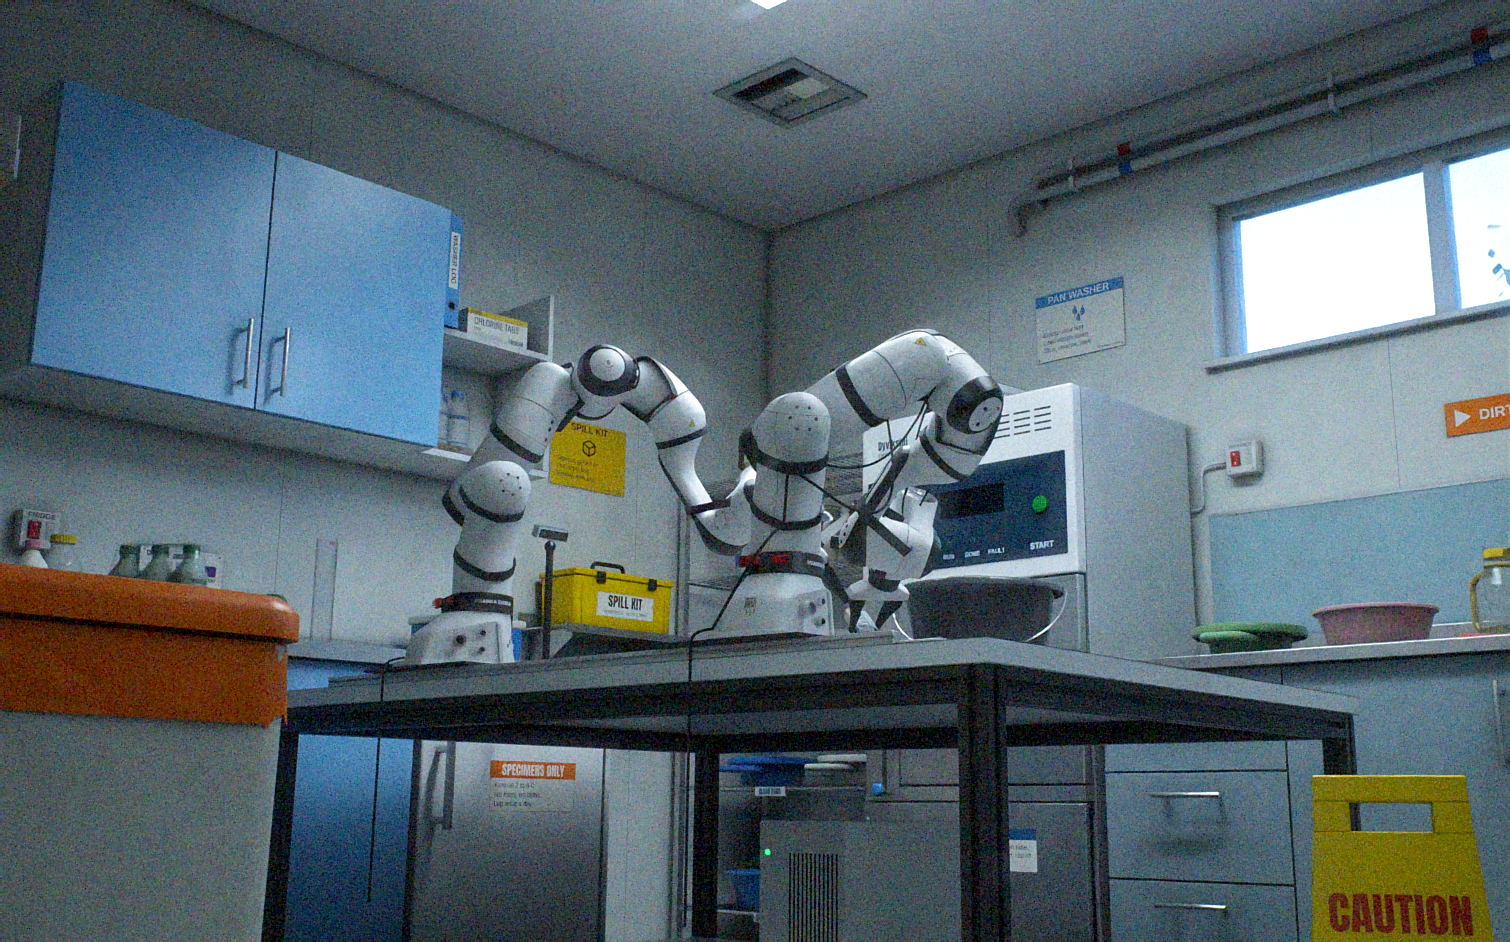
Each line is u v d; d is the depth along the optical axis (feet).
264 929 9.572
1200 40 13.538
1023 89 14.485
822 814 16.076
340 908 10.779
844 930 8.989
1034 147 15.589
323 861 10.736
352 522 13.466
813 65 14.054
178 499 12.331
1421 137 12.797
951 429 8.617
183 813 4.464
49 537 11.425
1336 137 13.324
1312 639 12.678
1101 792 11.901
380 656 11.227
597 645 15.302
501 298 15.041
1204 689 7.929
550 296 14.427
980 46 13.678
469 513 9.242
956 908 9.861
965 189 16.128
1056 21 13.235
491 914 11.687
